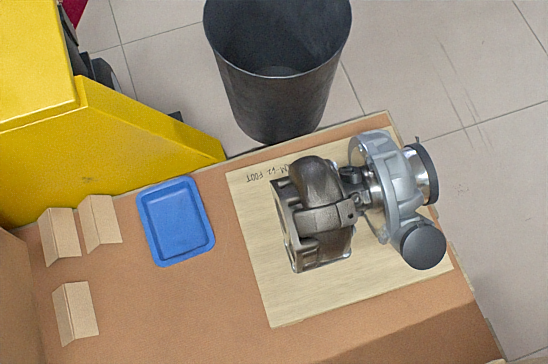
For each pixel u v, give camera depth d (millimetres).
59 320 962
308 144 1098
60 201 1032
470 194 1192
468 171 1213
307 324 965
